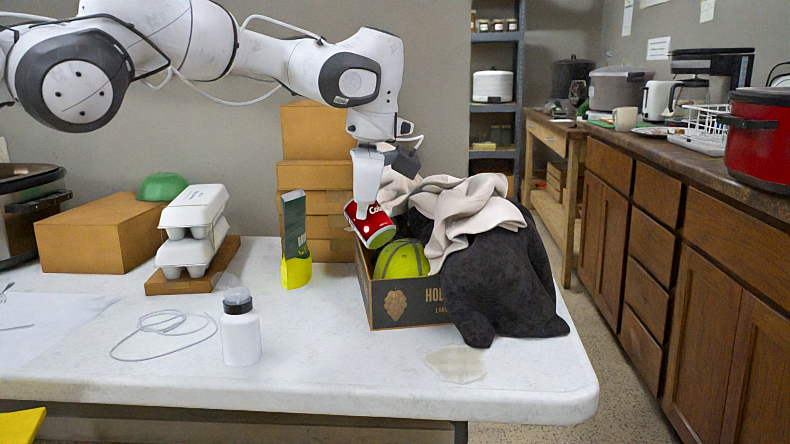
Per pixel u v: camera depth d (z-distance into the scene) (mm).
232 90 1569
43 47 599
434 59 1504
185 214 1189
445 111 1537
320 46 915
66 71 599
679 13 3250
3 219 1287
